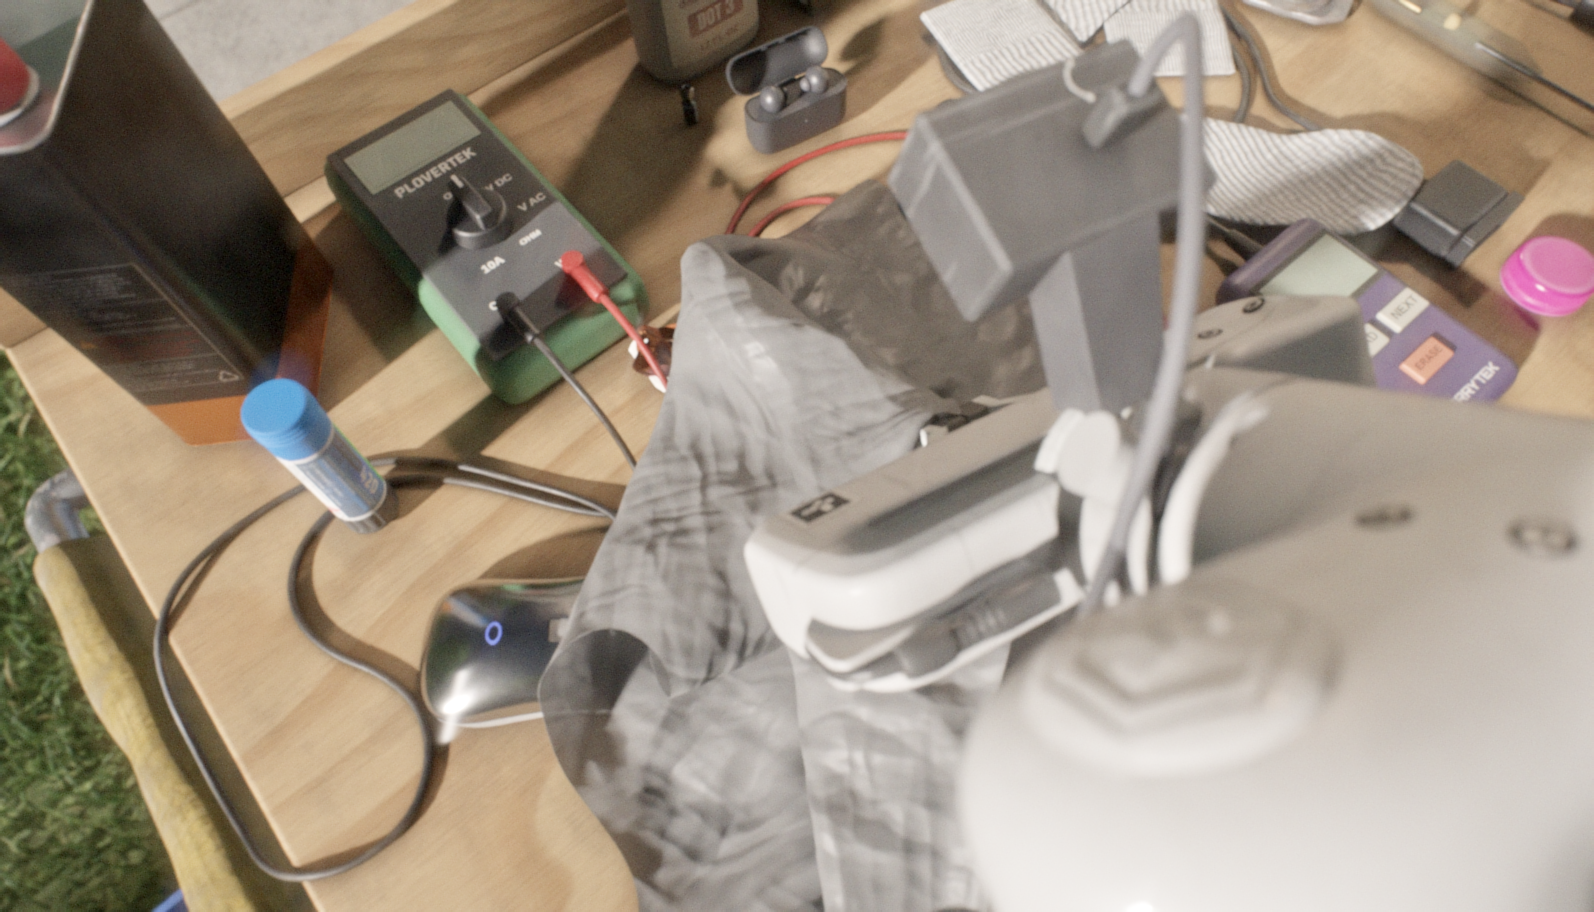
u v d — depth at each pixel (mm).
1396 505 165
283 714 436
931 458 317
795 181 570
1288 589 148
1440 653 130
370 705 437
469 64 593
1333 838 115
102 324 412
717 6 575
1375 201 535
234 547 473
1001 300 261
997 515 265
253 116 529
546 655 419
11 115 338
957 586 262
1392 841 115
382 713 435
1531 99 586
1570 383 497
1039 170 248
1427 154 568
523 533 473
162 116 402
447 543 472
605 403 505
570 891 401
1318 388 221
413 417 504
